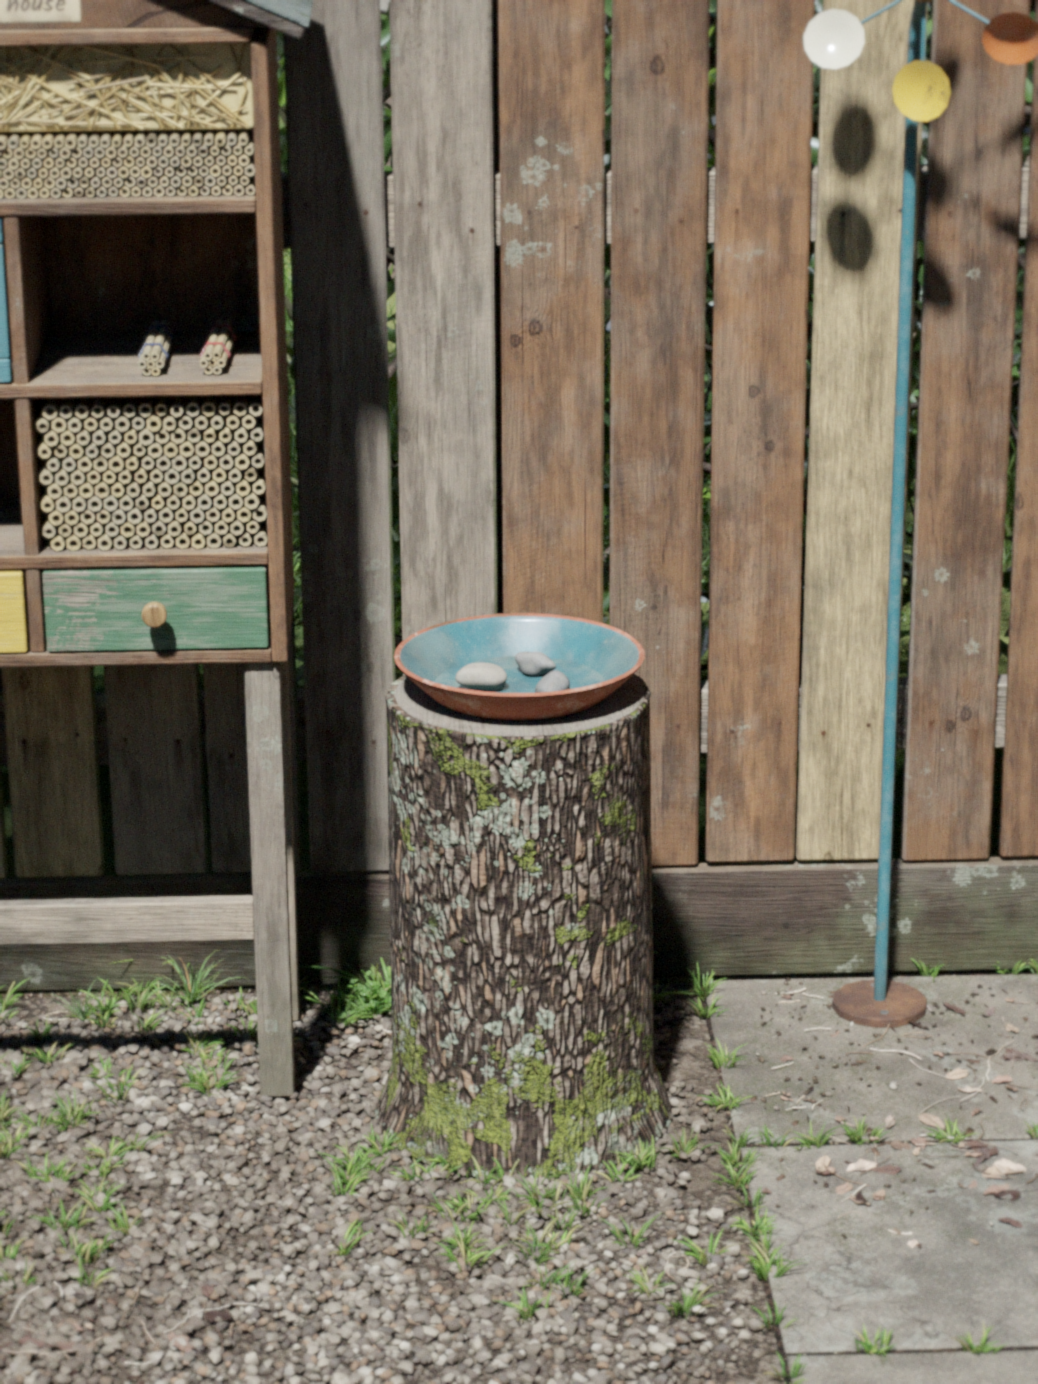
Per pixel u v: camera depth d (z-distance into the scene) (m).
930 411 3.787
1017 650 3.897
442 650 3.573
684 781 3.940
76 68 3.322
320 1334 3.237
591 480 3.800
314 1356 3.174
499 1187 3.486
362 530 3.811
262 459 3.462
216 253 3.609
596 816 3.436
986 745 3.937
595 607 3.855
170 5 3.278
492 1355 3.195
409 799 3.470
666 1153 3.594
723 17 3.620
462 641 3.595
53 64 3.314
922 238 3.735
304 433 3.767
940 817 3.968
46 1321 3.250
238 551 3.483
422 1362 3.170
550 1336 3.229
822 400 3.779
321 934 3.989
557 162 3.668
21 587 3.482
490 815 3.411
